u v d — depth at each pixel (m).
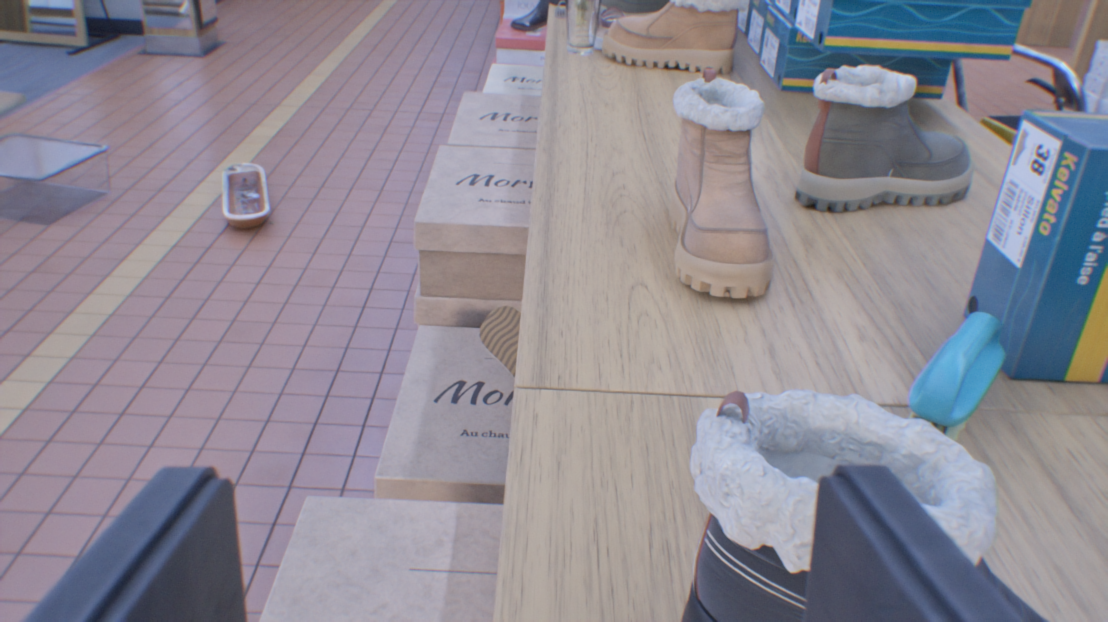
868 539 0.087
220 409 2.006
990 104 4.646
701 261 0.886
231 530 0.100
